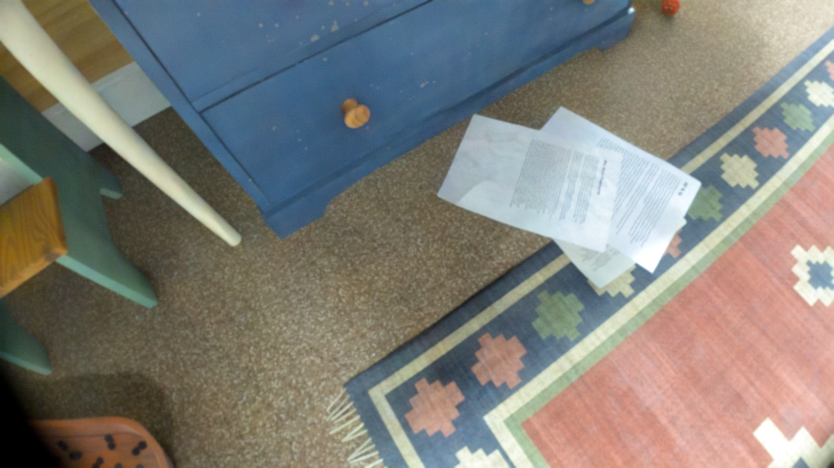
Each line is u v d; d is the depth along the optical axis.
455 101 0.767
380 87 0.626
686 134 0.814
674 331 0.617
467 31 0.650
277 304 0.673
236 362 0.625
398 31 0.569
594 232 0.707
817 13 1.002
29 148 0.542
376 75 0.604
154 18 0.375
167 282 0.698
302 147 0.619
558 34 0.807
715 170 0.762
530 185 0.767
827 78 0.873
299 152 0.623
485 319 0.643
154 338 0.646
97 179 0.718
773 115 0.824
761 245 0.679
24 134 0.545
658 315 0.631
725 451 0.523
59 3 0.631
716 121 0.828
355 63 0.565
